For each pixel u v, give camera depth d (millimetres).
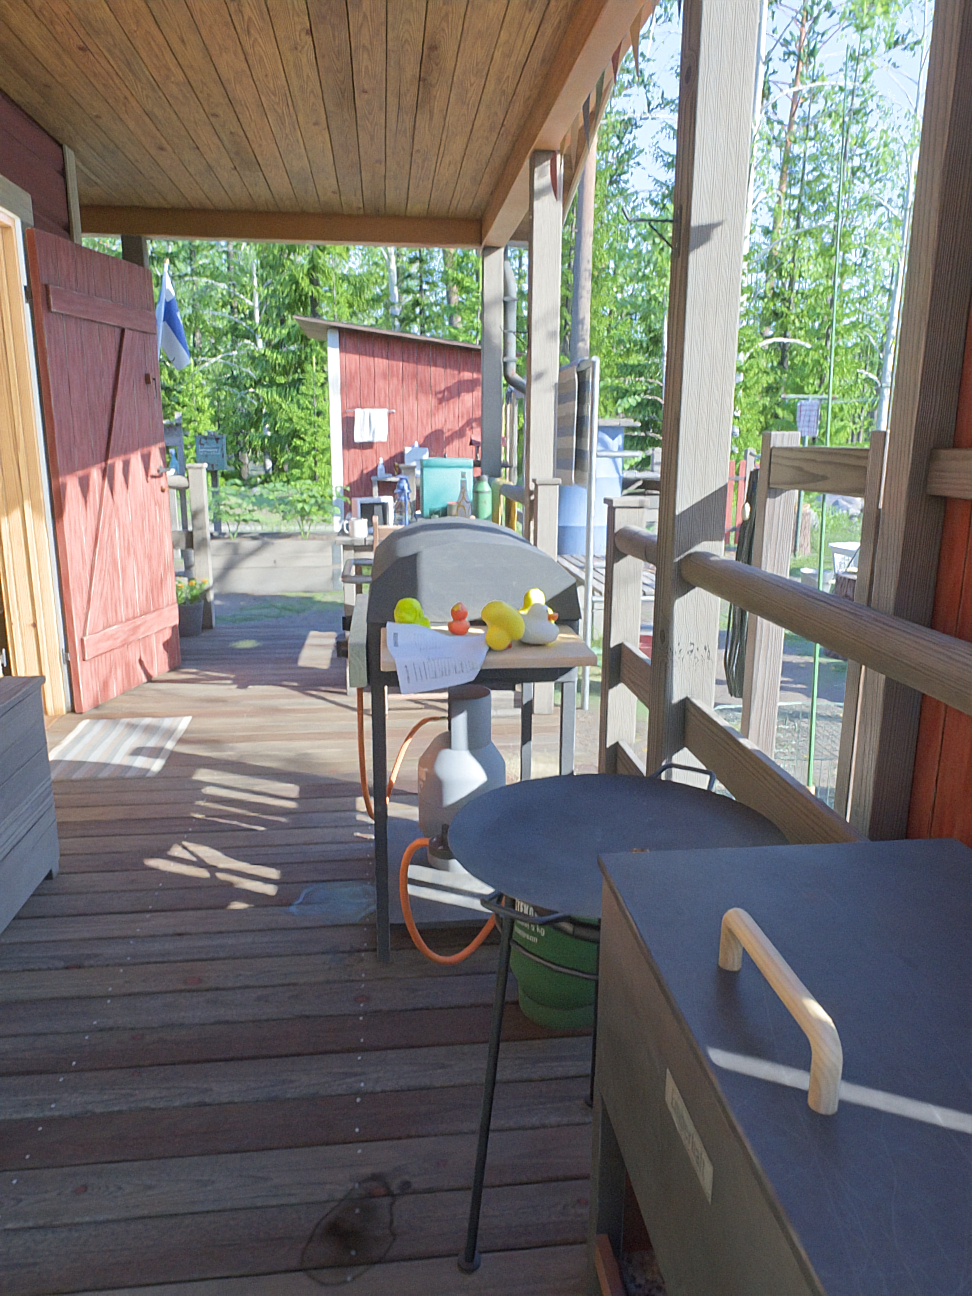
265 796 3121
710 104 1805
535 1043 1854
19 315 3638
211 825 2885
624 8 2464
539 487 3836
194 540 5714
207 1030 1887
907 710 1527
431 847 1471
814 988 629
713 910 733
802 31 27873
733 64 1793
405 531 2388
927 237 1370
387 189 4836
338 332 8055
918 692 1521
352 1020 1923
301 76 3335
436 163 4393
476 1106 1677
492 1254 1373
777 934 698
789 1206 450
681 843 1346
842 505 15044
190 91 3487
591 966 1850
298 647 5350
